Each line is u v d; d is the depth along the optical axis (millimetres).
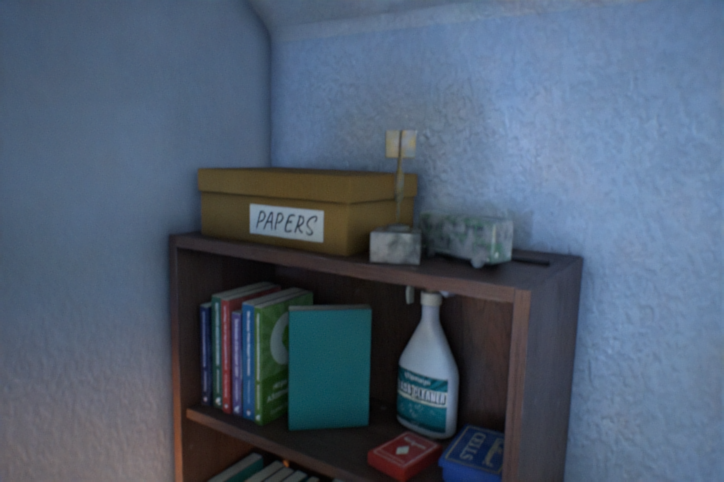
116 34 814
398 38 932
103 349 849
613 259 789
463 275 660
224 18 978
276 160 1109
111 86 816
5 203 712
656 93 736
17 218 726
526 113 831
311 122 1051
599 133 780
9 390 740
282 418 930
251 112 1056
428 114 918
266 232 838
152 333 921
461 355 913
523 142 839
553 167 819
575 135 797
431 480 764
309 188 779
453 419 874
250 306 889
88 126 793
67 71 760
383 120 966
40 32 726
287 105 1077
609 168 778
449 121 899
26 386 758
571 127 799
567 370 797
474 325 894
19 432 757
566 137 804
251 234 856
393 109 952
